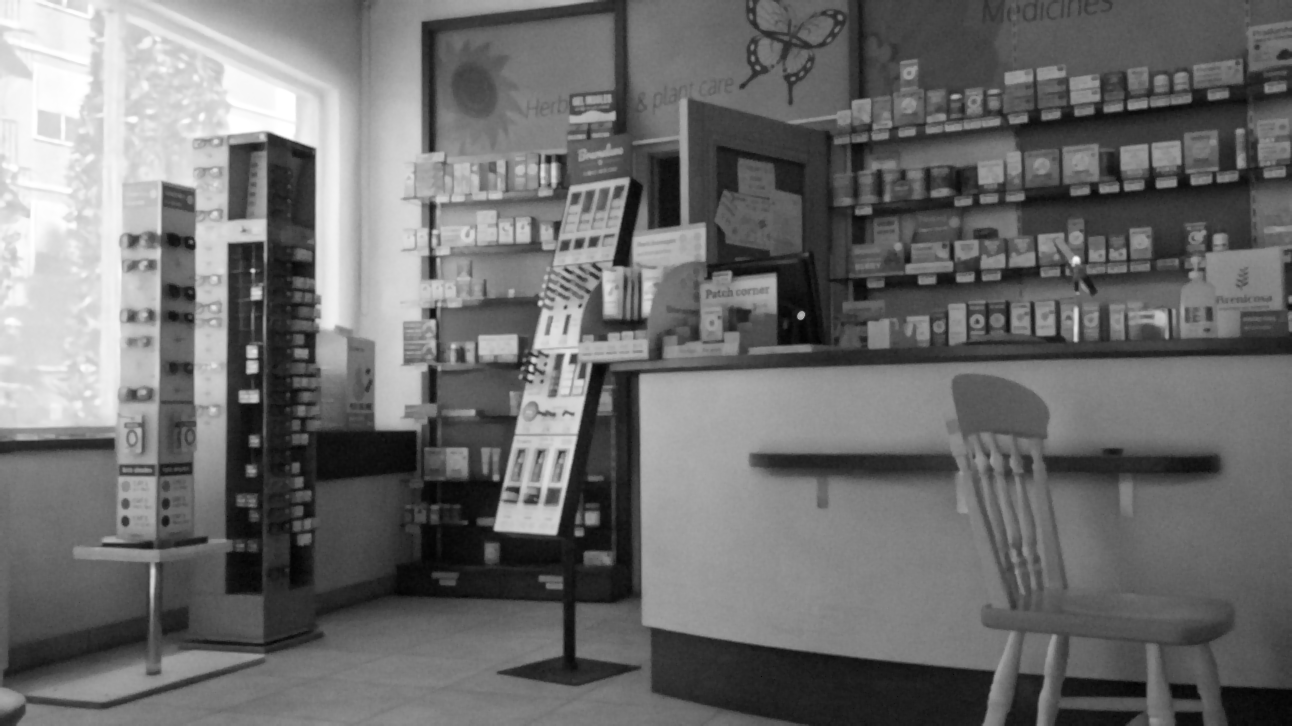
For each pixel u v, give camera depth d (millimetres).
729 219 4986
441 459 5878
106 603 4556
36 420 4173
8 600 3751
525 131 6085
